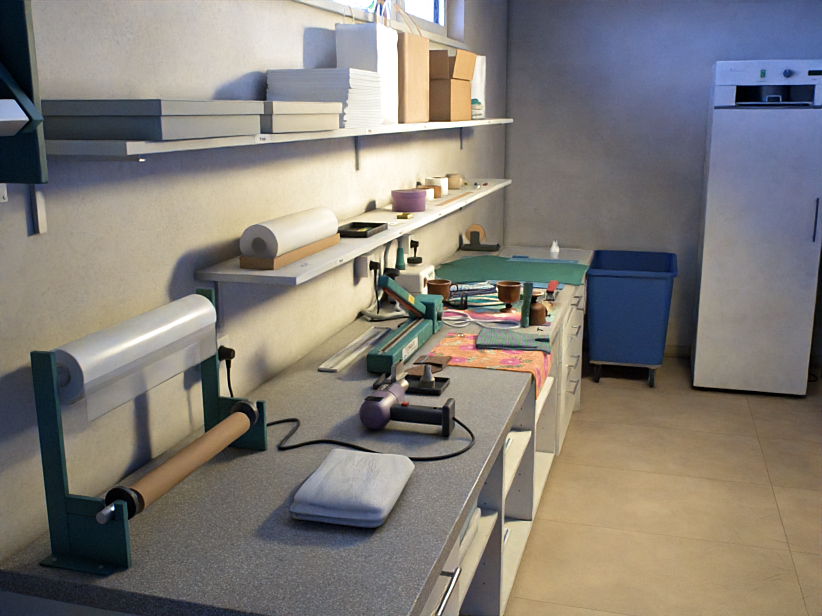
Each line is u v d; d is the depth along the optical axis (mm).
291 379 2375
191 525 1540
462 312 3111
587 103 5576
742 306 4869
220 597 1312
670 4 5309
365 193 3098
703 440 4310
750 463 4028
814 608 2858
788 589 2971
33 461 1496
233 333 2183
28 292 1459
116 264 1693
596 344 5150
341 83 2167
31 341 1473
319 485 1570
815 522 3451
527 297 2915
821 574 3066
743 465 4006
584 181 5689
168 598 1311
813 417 4624
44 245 1490
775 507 3583
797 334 4817
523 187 5812
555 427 3734
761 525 3428
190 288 1968
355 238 2475
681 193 5532
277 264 2005
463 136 4561
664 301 4967
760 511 3548
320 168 2675
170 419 1918
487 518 2392
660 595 2938
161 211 1835
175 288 1906
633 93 5483
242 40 2138
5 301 1409
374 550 1450
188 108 1395
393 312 3056
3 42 984
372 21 3004
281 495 1659
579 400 4712
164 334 1614
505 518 3139
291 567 1397
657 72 5415
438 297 2852
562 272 3843
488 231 5390
